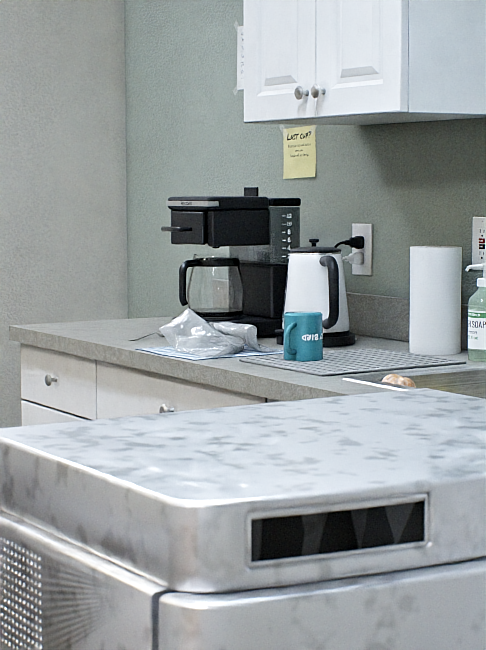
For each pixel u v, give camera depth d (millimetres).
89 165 4640
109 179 4679
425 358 3086
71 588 1635
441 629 1537
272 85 3373
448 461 1661
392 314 3520
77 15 4582
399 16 2950
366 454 1705
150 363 3252
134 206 4672
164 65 4459
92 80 4624
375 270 3603
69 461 1671
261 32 3402
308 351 3051
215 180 4235
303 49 3245
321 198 3784
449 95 3023
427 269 3204
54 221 4593
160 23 4467
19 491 1781
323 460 1669
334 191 3734
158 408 3284
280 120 3368
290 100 3299
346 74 3122
